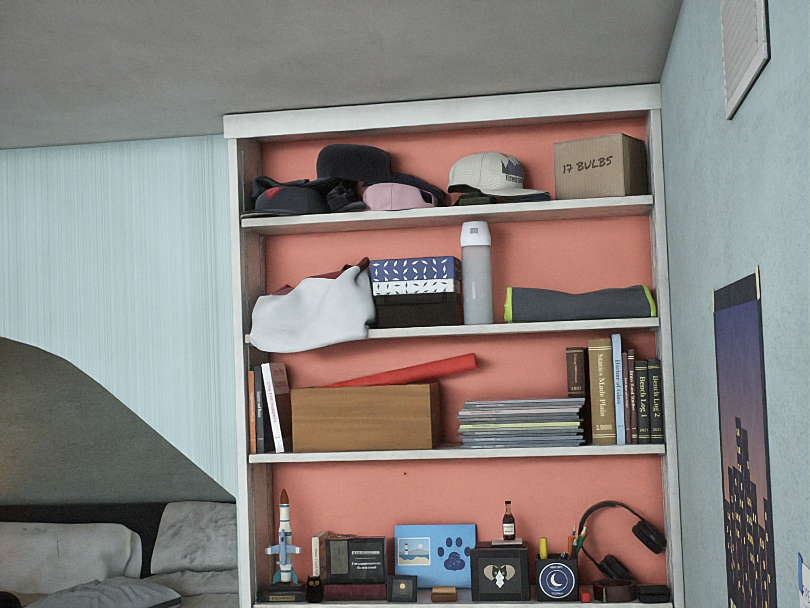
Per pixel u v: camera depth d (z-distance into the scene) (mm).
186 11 1891
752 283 1282
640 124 2740
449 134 2812
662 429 2521
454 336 2789
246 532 2633
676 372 2427
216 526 6233
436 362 2713
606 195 2556
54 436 6735
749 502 1389
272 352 2860
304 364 2846
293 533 2832
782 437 1134
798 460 1053
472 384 2777
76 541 6411
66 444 6722
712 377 1739
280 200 2664
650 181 2644
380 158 2687
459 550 2737
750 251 1292
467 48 2185
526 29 2072
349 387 2631
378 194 2636
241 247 2677
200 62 2213
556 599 2541
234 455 2872
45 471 6735
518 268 2772
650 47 2228
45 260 2974
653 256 2658
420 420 2602
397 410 2611
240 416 2647
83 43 2054
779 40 1053
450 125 2752
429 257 2626
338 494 2818
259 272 2817
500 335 2772
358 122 2620
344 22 1986
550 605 2524
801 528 1053
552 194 2766
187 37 2041
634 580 2698
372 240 2832
